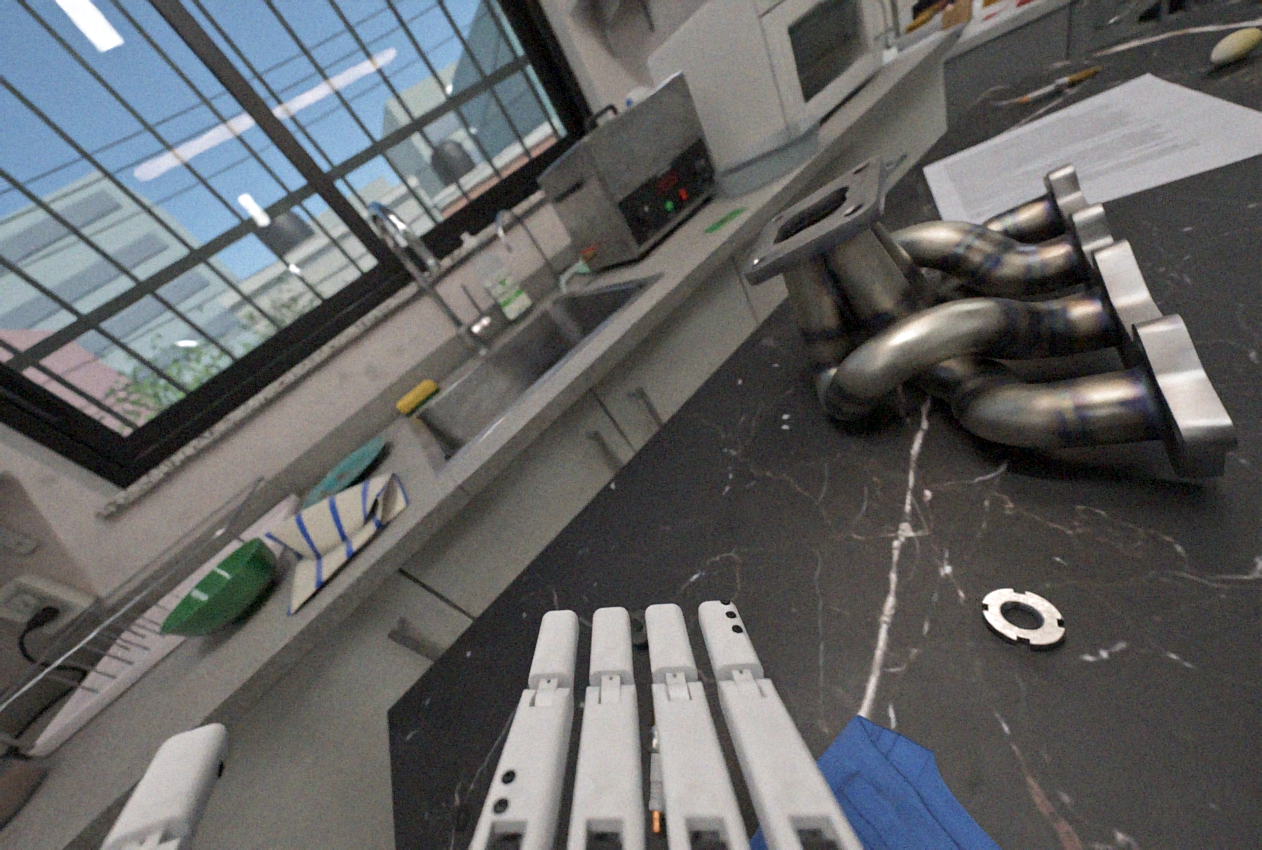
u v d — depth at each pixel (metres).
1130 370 0.195
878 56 0.839
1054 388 0.212
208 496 0.830
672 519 0.365
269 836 0.466
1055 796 0.155
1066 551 0.205
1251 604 0.163
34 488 0.705
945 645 0.204
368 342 0.920
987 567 0.218
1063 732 0.165
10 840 0.418
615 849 0.074
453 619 0.529
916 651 0.208
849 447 0.320
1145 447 0.219
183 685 0.470
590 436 0.564
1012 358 0.258
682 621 0.137
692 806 0.078
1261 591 0.164
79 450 0.759
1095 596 0.188
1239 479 0.191
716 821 0.076
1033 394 0.217
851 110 0.761
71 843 0.356
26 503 0.703
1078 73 0.568
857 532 0.268
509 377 0.927
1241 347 0.229
